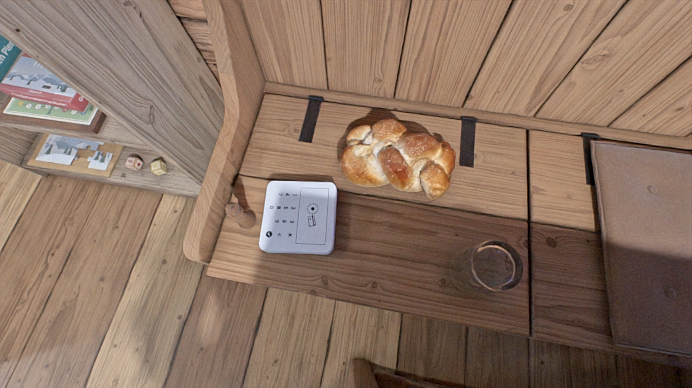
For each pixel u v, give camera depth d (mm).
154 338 922
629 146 569
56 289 979
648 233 502
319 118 629
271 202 539
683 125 562
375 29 505
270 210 534
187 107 706
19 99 674
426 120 620
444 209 556
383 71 578
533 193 561
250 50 572
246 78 574
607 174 543
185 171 745
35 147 1044
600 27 438
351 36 524
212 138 830
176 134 683
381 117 625
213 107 811
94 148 1028
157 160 1014
